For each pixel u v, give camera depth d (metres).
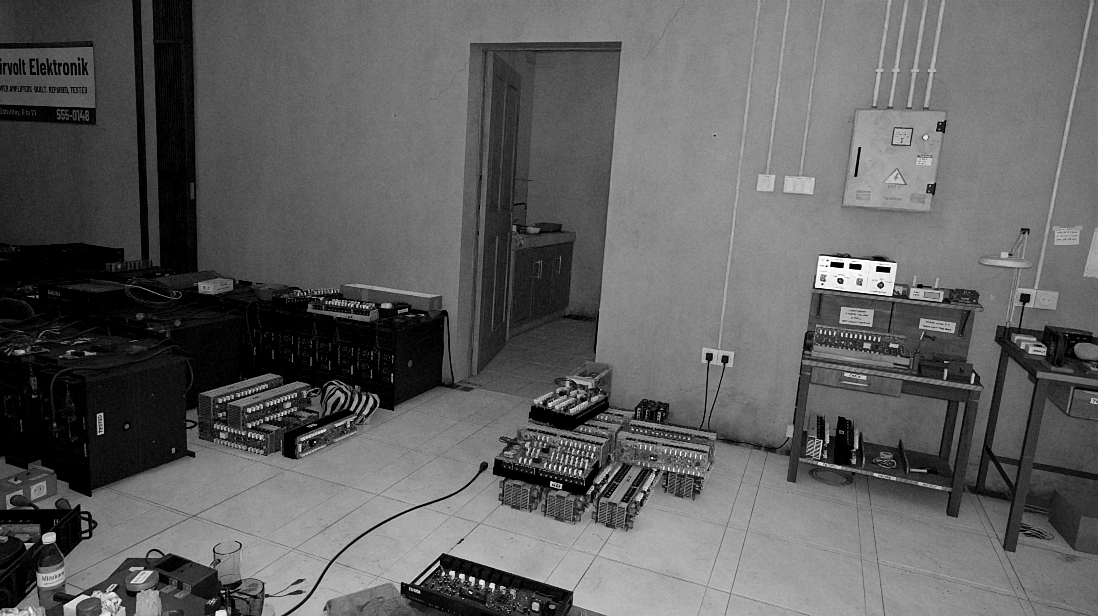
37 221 6.052
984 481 3.442
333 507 2.829
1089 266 3.202
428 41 4.356
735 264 3.813
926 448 3.569
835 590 2.481
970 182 3.338
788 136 3.622
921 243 3.452
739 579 2.508
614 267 4.084
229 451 3.304
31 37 5.763
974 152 3.315
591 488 2.928
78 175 5.771
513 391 4.550
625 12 3.861
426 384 4.332
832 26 3.475
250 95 4.961
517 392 4.534
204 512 2.719
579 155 7.109
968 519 3.131
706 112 3.765
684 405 4.032
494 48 4.366
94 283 4.250
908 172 3.296
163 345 3.303
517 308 6.079
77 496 2.778
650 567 2.545
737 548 2.727
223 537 2.548
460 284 4.527
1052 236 3.242
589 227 7.172
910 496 3.335
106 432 2.805
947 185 3.376
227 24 4.954
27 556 2.132
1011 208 3.288
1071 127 3.160
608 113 6.934
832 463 3.321
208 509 2.744
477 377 4.811
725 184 3.777
